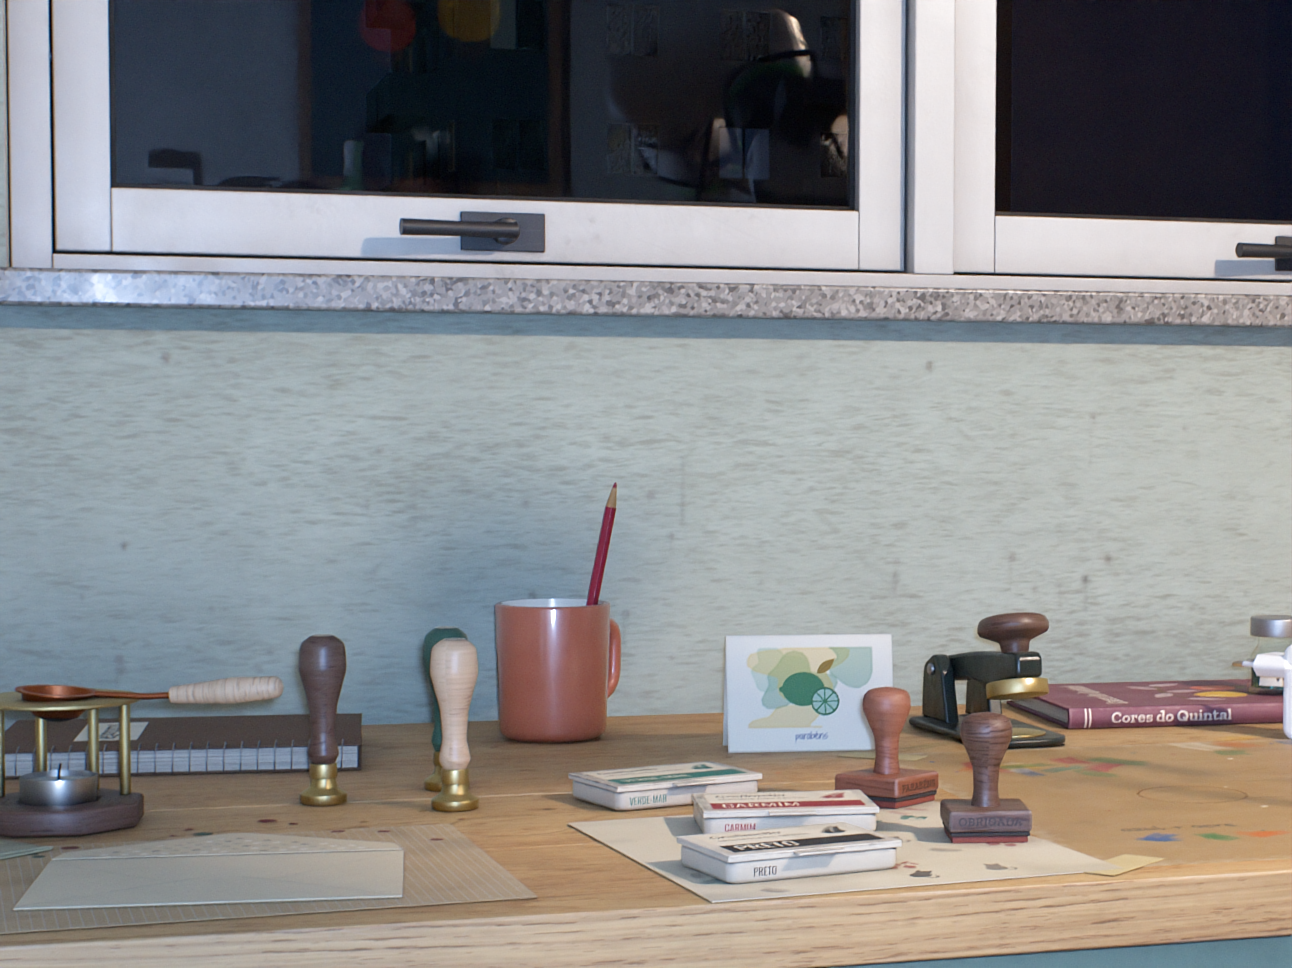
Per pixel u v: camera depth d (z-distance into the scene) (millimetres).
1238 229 2034
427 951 1091
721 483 1817
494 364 1759
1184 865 1234
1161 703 1762
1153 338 1919
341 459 1730
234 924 1081
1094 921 1191
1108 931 1194
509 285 1730
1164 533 1931
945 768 1542
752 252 1906
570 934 1111
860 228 1932
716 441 1814
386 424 1738
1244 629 1958
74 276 1639
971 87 1954
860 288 1811
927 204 1932
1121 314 1877
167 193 1768
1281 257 2016
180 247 1773
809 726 1616
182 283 1661
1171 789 1467
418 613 1753
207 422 1700
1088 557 1912
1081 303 1866
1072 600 1910
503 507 1767
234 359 1703
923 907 1163
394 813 1368
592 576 1686
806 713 1617
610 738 1670
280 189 1803
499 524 1767
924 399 1862
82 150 1748
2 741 1327
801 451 1835
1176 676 1942
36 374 1663
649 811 1381
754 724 1609
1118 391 1912
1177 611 1939
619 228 1872
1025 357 1886
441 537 1755
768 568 1832
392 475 1741
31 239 1726
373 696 1746
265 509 1715
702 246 1893
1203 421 1936
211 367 1698
